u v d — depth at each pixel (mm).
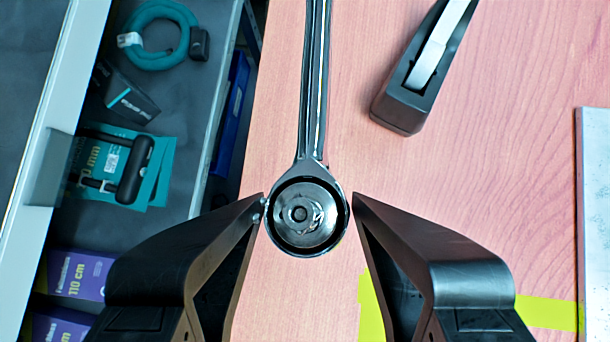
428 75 312
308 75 150
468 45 375
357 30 384
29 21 278
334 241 134
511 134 355
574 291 325
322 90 149
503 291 69
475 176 349
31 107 264
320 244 136
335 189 137
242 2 714
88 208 617
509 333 64
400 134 356
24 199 257
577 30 372
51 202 284
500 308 69
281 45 385
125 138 578
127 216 611
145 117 620
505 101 362
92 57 306
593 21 373
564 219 338
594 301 314
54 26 276
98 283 541
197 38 636
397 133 357
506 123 357
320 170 139
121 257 74
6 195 253
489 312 68
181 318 68
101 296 537
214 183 983
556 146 351
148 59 641
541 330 321
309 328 330
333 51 381
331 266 340
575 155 348
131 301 70
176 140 631
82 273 545
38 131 262
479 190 346
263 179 358
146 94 646
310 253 135
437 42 318
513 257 333
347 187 353
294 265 341
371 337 326
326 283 337
